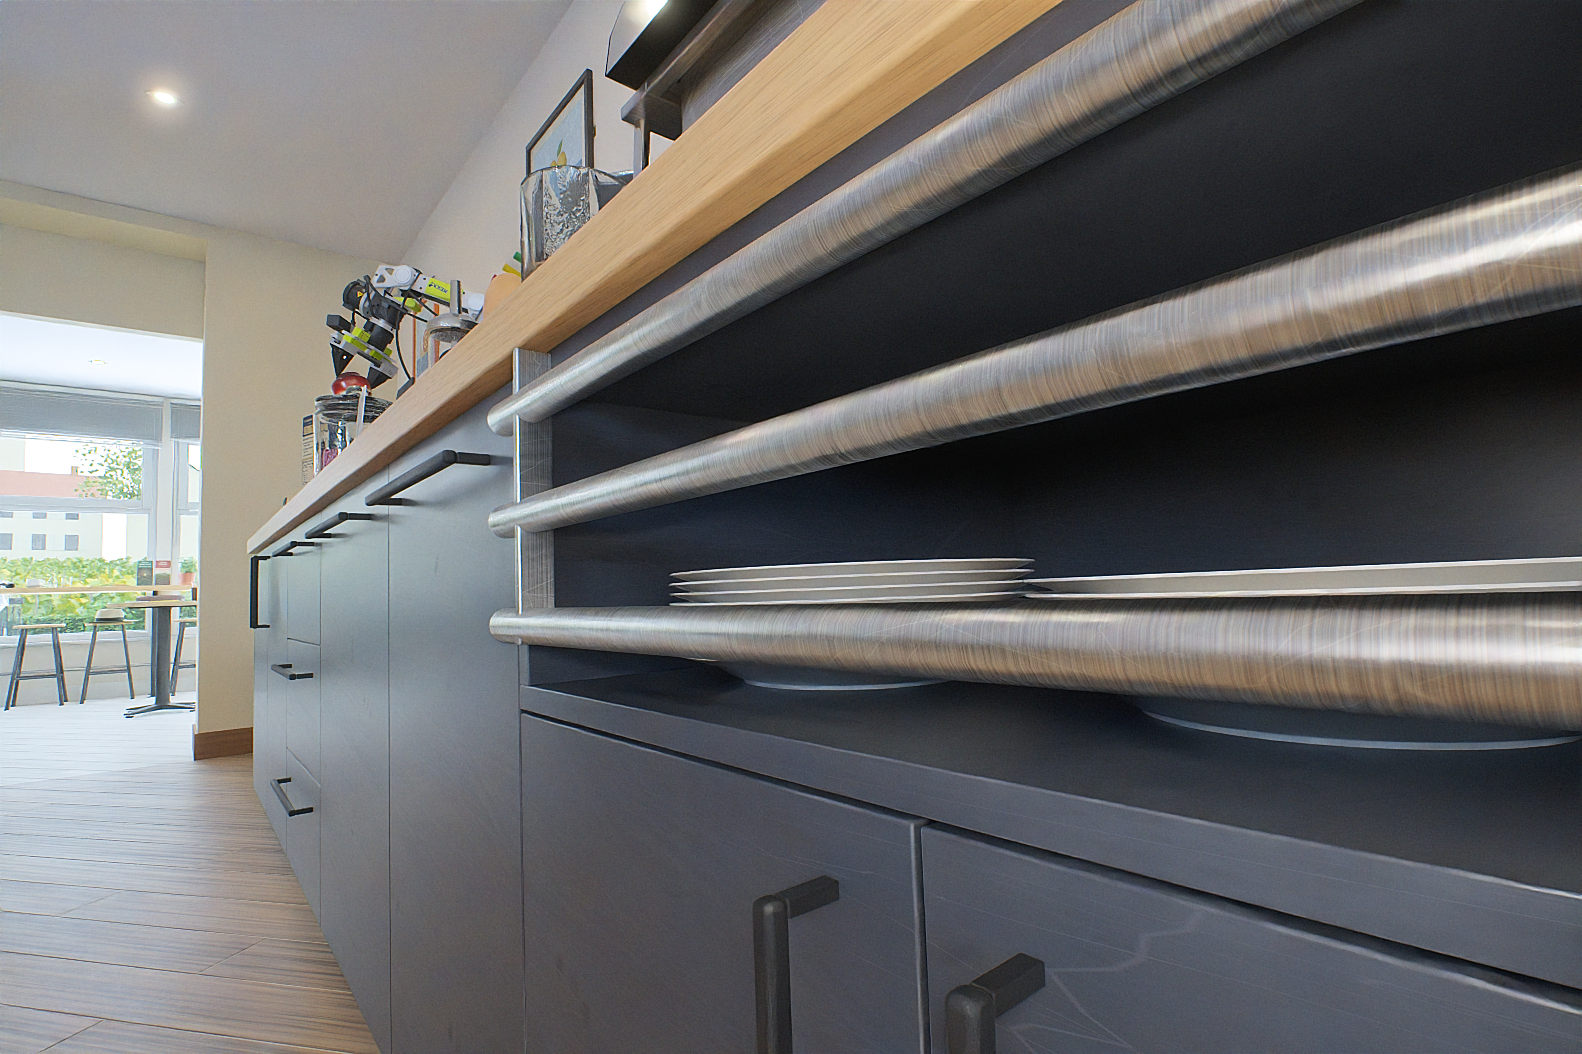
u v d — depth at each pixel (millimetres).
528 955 562
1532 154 296
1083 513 919
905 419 240
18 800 2737
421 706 807
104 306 3538
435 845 758
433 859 763
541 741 548
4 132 2821
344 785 1151
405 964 847
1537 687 127
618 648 397
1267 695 162
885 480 841
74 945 1514
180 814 2483
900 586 435
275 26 2372
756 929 283
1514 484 621
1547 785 215
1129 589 303
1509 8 217
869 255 369
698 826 385
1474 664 133
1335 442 719
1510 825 184
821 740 324
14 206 3200
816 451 276
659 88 662
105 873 1935
